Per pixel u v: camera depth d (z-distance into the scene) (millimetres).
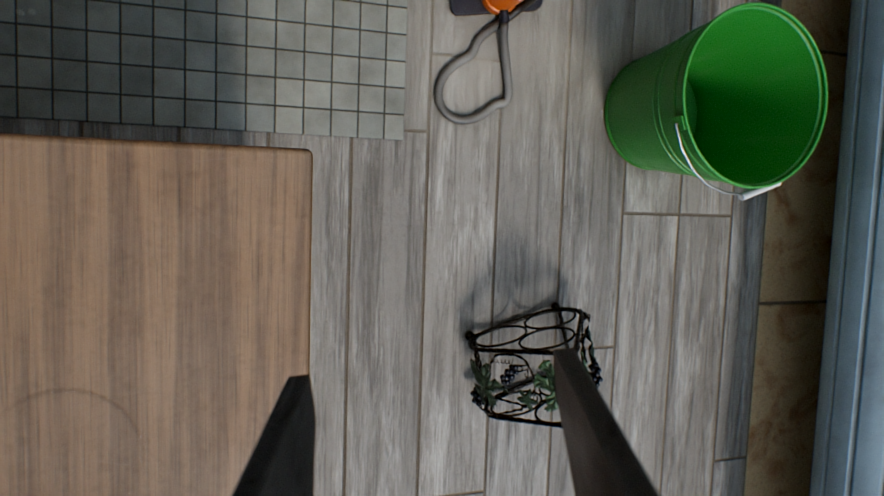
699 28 1112
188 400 326
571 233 1348
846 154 1243
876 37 1174
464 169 1258
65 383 307
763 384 1558
